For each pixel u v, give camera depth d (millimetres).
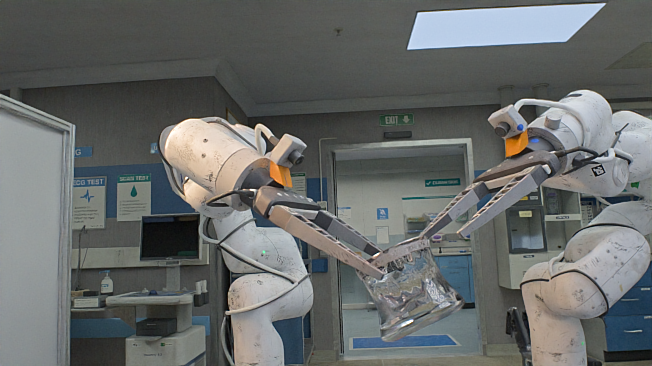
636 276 803
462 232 498
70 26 3049
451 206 601
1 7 2759
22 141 969
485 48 3703
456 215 594
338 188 8420
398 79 4351
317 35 3362
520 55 3870
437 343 5167
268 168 602
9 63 3583
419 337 5534
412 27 3271
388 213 8316
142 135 3728
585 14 3152
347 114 4944
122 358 3510
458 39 3499
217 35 3293
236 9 2941
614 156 605
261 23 3143
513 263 4291
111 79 3790
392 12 3063
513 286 4264
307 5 2930
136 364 2891
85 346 3536
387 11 3047
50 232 1047
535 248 4545
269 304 894
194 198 671
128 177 3684
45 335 1009
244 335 882
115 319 3527
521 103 630
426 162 8397
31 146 997
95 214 3660
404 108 4916
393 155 8206
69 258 1082
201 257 3259
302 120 4961
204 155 579
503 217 4409
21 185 960
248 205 577
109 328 3520
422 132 4877
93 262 3566
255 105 4925
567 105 616
